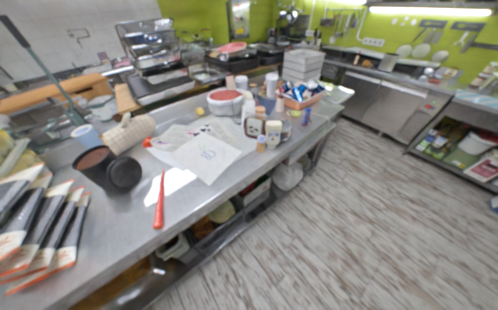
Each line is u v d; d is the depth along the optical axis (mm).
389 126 1790
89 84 1340
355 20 1912
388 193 1391
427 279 894
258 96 1130
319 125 868
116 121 971
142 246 441
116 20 2098
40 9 1602
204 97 1034
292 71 1271
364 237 1126
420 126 1541
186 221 523
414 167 1603
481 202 1244
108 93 1494
